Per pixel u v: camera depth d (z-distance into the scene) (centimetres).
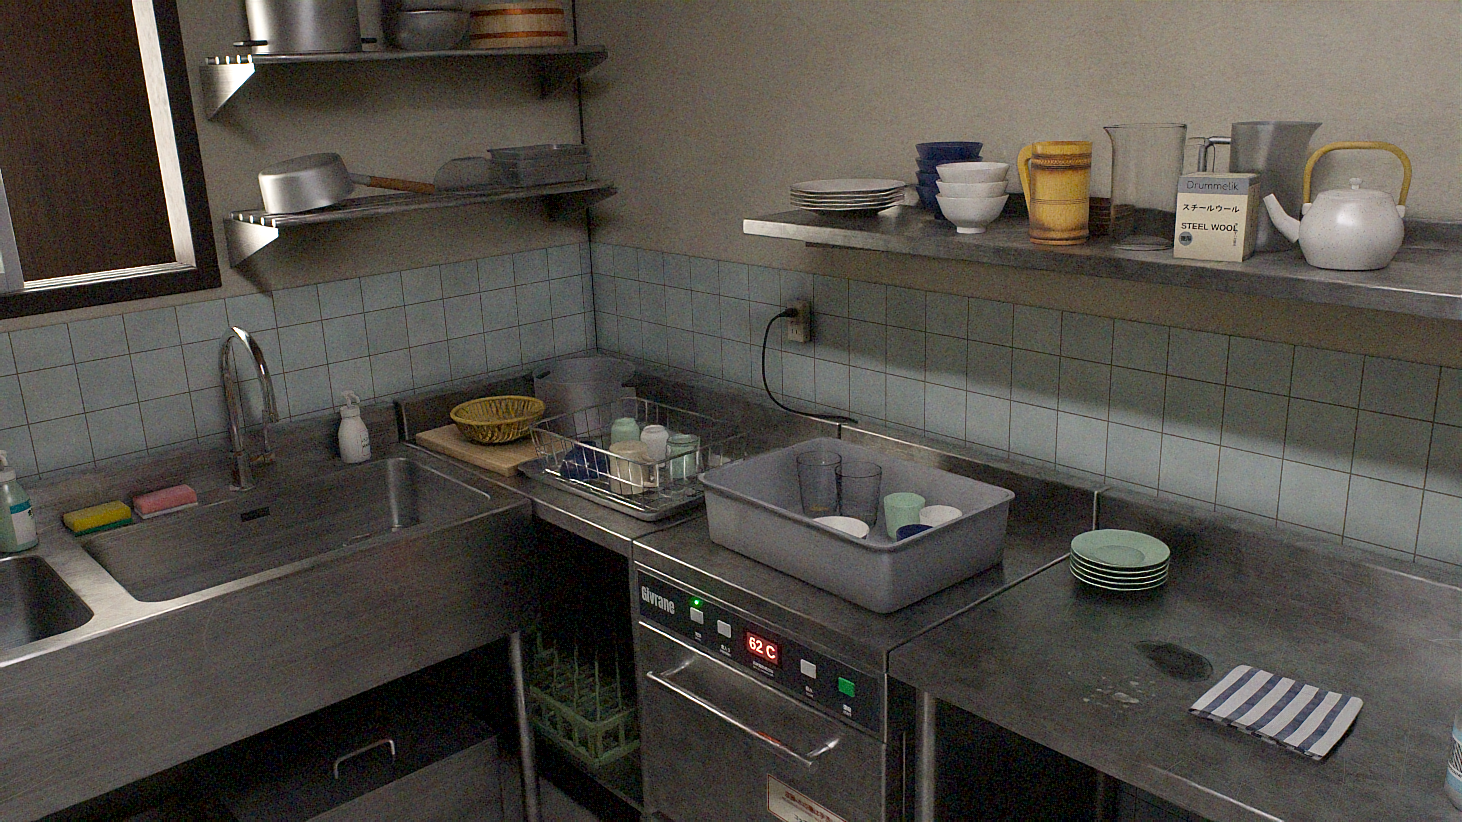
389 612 220.2
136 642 190.4
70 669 184.5
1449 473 167.1
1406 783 137.1
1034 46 201.0
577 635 304.8
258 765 238.8
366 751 242.3
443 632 229.0
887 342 239.6
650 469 251.0
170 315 242.2
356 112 260.5
